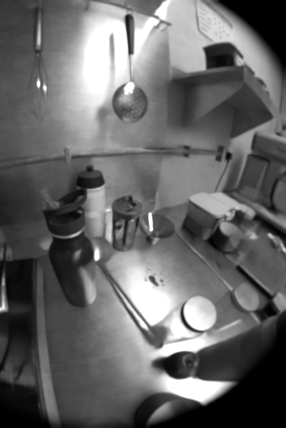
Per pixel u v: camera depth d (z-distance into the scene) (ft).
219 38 0.830
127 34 0.654
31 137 1.055
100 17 0.649
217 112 1.442
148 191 1.711
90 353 0.582
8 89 0.806
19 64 0.730
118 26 0.722
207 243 1.310
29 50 0.692
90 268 0.656
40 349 0.479
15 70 0.746
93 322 0.767
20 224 1.391
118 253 1.311
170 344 0.577
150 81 1.062
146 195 1.732
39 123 1.020
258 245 1.116
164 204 1.946
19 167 1.140
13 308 0.624
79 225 0.537
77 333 0.697
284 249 0.854
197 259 1.151
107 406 0.291
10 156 1.070
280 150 1.086
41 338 0.554
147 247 1.357
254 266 0.856
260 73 1.218
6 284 0.756
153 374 0.431
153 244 1.386
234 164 2.150
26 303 0.665
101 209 1.197
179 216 1.781
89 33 0.724
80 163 1.296
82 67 0.879
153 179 1.643
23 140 1.045
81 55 0.821
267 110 0.884
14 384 0.270
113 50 0.847
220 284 0.869
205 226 1.319
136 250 1.332
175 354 0.428
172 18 0.702
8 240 1.413
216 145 1.731
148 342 0.617
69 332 0.700
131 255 1.282
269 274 0.718
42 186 1.292
